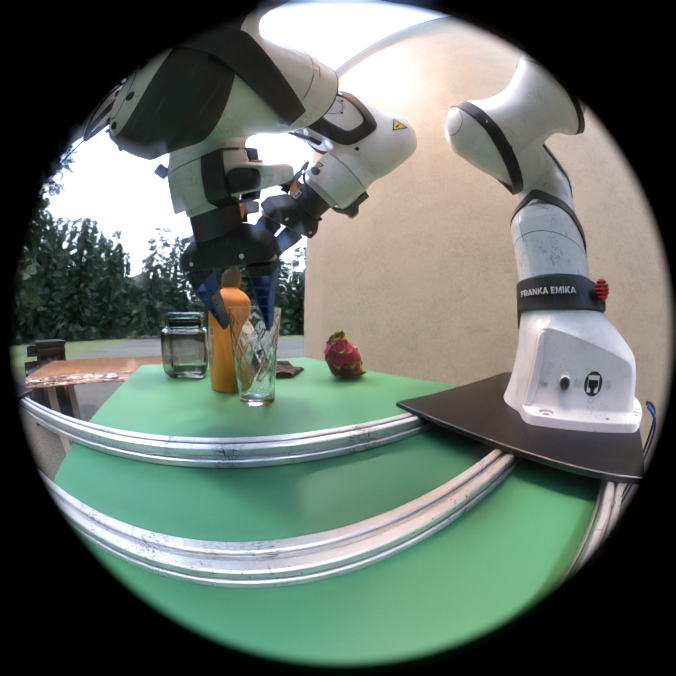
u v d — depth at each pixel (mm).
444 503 86
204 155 117
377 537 69
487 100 106
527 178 162
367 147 232
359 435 187
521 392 176
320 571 55
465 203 488
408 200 638
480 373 490
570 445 83
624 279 150
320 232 1032
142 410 205
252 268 223
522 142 117
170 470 115
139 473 93
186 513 78
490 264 459
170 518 67
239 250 200
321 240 1025
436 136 504
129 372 910
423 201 595
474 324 505
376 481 142
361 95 751
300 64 55
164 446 120
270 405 309
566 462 69
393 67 529
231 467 142
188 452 128
